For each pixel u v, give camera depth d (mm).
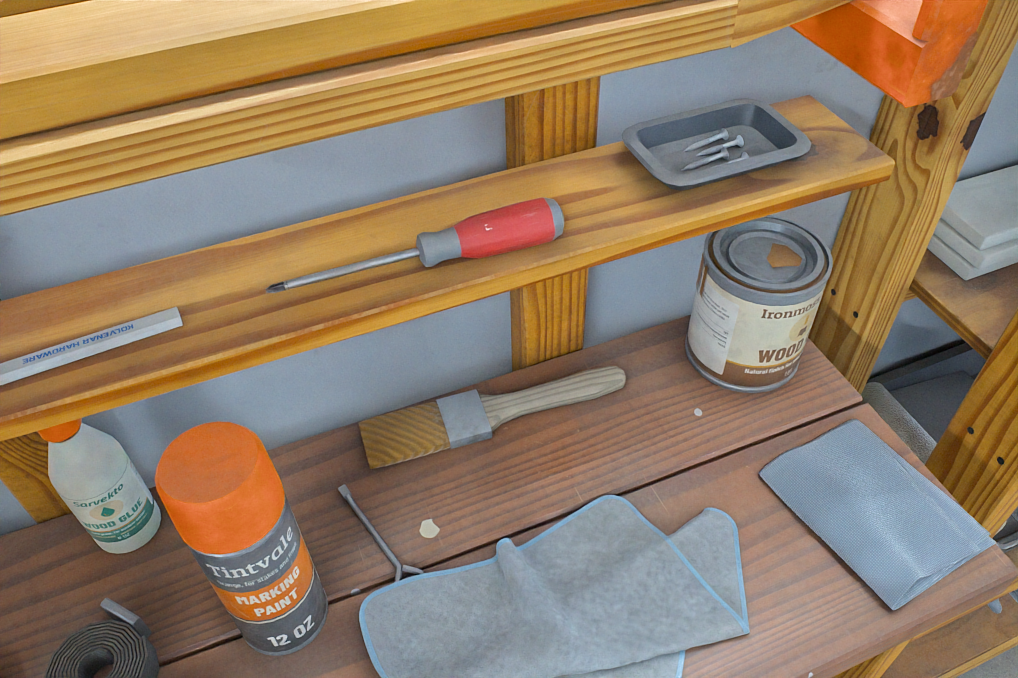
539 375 778
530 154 619
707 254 707
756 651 590
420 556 649
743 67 693
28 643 602
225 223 601
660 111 691
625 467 704
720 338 728
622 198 589
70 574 641
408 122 604
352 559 648
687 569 629
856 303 906
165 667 589
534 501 682
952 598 614
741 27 261
